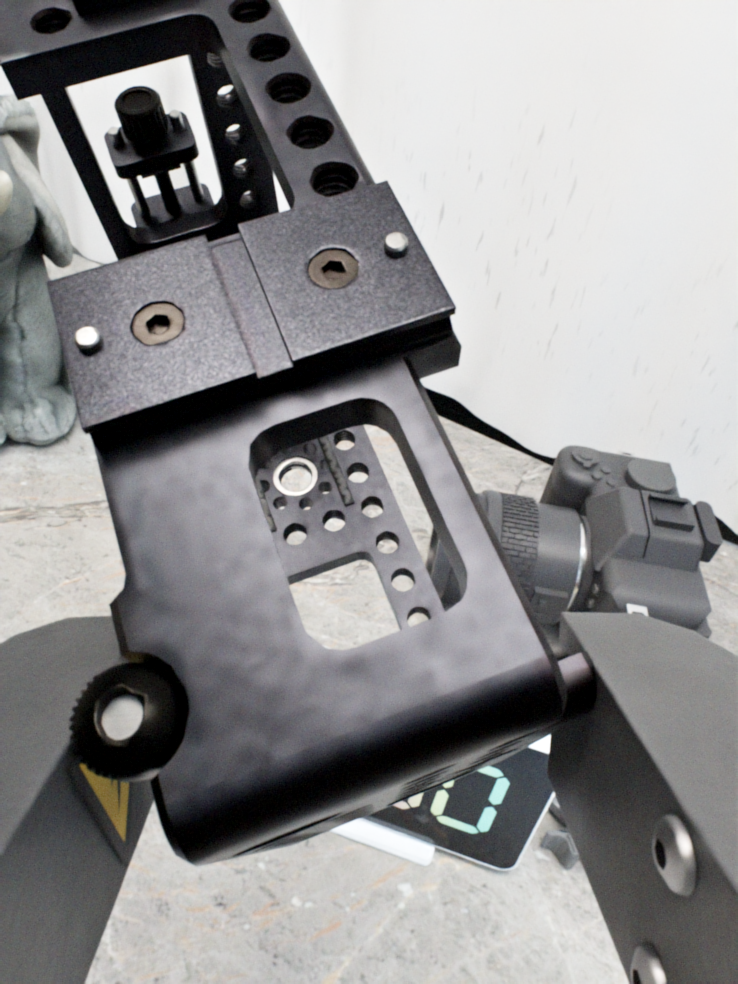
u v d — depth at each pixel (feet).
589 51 1.368
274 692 0.219
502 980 0.991
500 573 0.233
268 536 0.241
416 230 1.768
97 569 1.440
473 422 2.502
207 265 0.269
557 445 1.841
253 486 0.248
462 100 1.555
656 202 1.426
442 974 0.989
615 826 0.244
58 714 0.237
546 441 1.842
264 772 0.210
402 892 1.060
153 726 0.214
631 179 1.417
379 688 0.219
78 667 0.266
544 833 1.146
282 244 0.272
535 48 1.437
